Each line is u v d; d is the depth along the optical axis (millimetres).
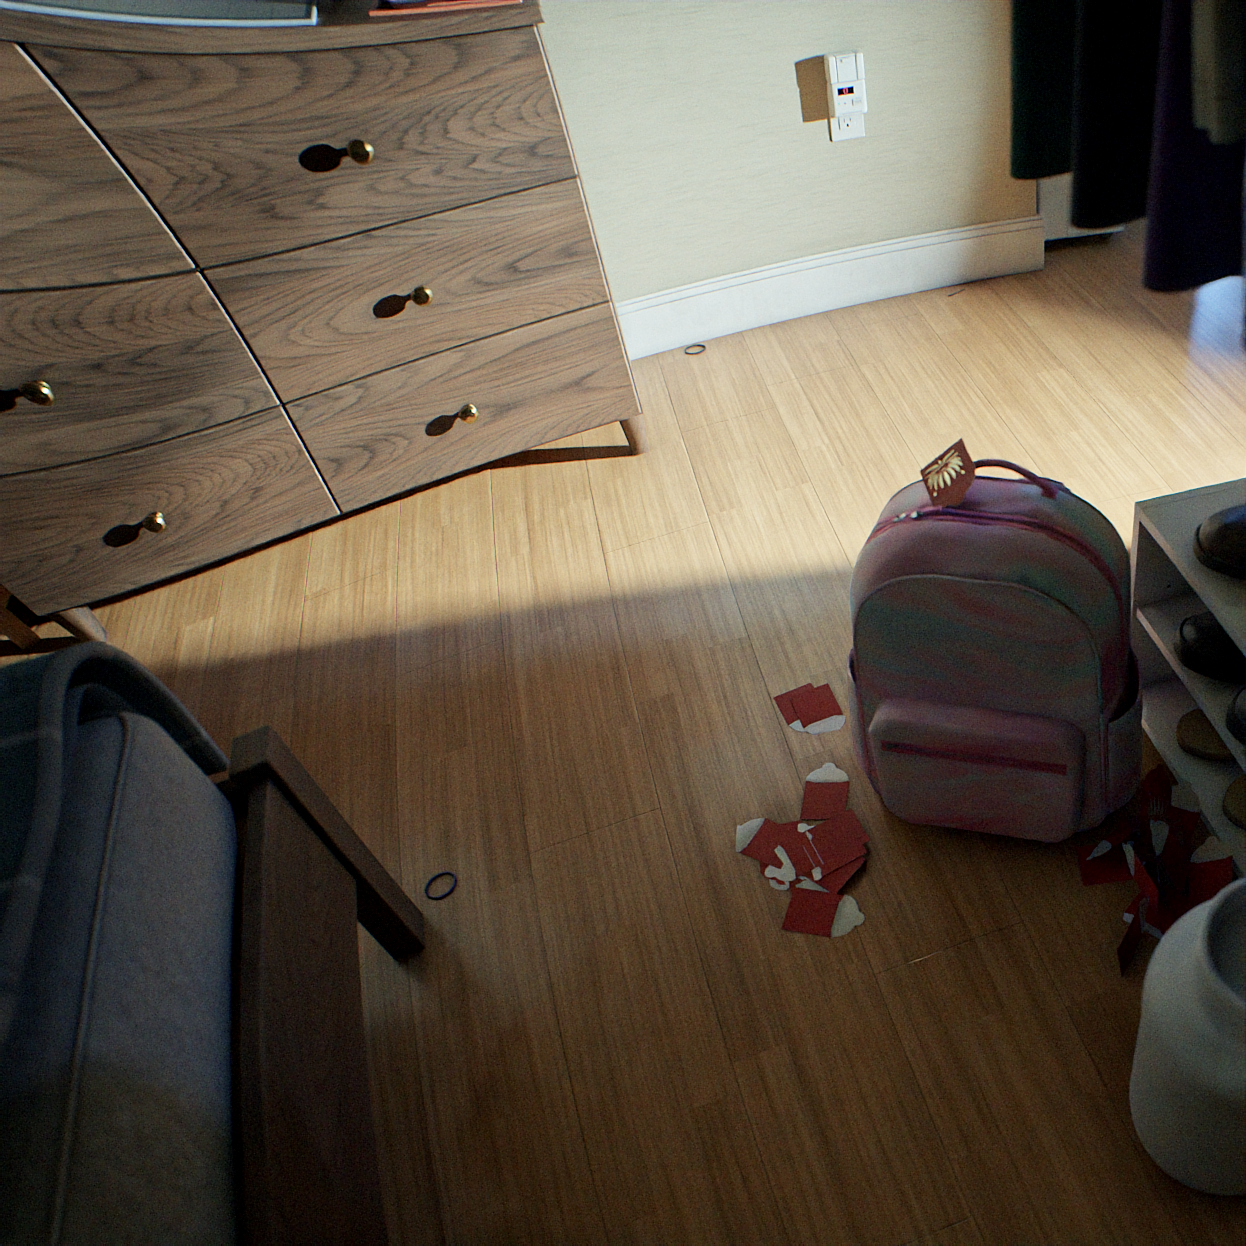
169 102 1096
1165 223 631
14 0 1018
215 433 1393
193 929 783
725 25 1604
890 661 1174
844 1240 1086
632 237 1861
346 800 1384
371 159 1202
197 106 1107
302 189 1210
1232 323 2192
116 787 744
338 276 1316
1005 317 2169
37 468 1313
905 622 1116
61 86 1063
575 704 1495
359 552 1705
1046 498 1093
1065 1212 1115
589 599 1625
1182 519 1204
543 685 1516
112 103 1082
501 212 1363
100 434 1316
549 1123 1138
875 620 1122
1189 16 513
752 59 1674
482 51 1183
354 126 1183
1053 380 2017
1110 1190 1130
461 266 1397
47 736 689
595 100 1613
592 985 1240
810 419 1921
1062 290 2254
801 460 1843
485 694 1504
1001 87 1916
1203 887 1324
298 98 1137
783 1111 1164
